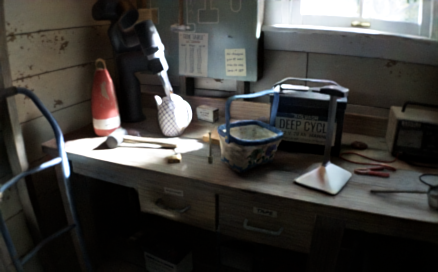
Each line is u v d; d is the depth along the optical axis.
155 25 1.514
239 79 1.439
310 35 1.334
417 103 1.049
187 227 1.811
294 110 1.083
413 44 1.166
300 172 0.987
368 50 1.255
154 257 1.408
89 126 1.427
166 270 1.396
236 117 1.502
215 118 1.449
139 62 1.403
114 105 1.273
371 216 0.770
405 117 1.023
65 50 1.398
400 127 1.023
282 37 1.387
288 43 1.385
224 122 1.456
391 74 1.254
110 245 1.647
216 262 1.538
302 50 1.371
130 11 1.294
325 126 1.064
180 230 1.784
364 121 1.268
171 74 1.571
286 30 1.329
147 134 1.319
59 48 1.363
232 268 1.496
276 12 1.357
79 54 1.482
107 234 1.869
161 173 1.002
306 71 1.410
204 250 1.624
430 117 1.029
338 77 1.355
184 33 1.468
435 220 0.707
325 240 0.881
